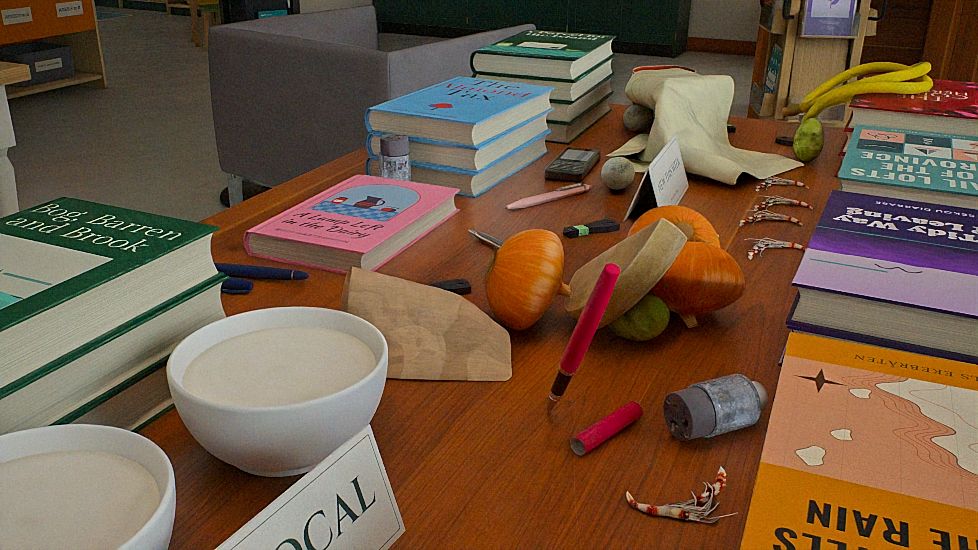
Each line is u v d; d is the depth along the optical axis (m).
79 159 3.872
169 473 0.468
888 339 0.569
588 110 1.401
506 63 1.328
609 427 0.618
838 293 0.570
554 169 1.173
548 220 1.032
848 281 0.583
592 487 0.576
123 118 4.540
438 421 0.644
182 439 0.619
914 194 0.890
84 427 0.508
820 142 1.246
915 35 4.347
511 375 0.703
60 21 4.812
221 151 2.714
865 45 4.450
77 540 0.438
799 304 0.605
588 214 1.053
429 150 1.112
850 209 0.714
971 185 0.889
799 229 1.017
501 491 0.571
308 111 2.436
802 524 0.365
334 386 0.574
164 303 0.630
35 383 0.546
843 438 0.422
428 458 0.602
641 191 1.058
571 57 1.302
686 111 1.240
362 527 0.503
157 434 0.624
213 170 3.758
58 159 3.867
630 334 0.742
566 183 1.161
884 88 1.206
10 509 0.459
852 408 0.446
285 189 1.122
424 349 0.704
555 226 1.015
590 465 0.598
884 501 0.379
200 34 7.015
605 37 1.477
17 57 4.715
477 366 0.702
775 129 1.436
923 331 0.559
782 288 0.867
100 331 0.585
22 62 4.736
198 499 0.559
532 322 0.753
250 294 0.836
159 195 3.451
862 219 0.693
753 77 4.445
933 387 0.467
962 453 0.413
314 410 0.536
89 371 0.587
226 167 2.727
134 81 5.364
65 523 0.449
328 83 2.365
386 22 7.216
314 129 2.444
